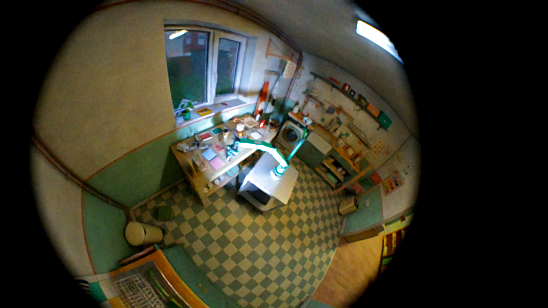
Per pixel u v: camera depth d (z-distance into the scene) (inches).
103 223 21.13
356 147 55.70
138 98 24.77
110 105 19.09
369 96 30.66
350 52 15.19
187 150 44.79
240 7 18.10
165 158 48.86
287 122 90.12
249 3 15.33
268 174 50.16
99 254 10.12
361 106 40.42
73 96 8.10
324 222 54.62
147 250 20.50
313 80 66.27
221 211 61.28
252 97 63.44
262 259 42.49
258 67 47.98
